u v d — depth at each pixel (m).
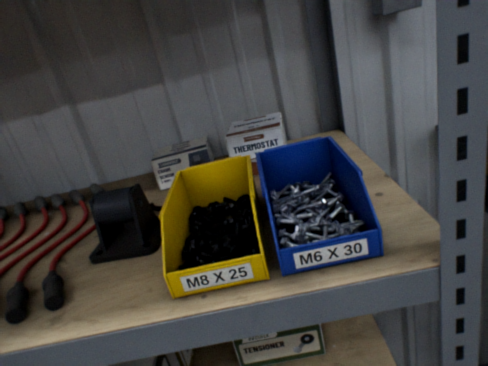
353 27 0.712
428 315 1.009
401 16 0.708
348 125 0.792
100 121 0.778
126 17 0.700
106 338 0.361
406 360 1.066
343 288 0.342
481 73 0.264
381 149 0.815
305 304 0.349
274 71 0.735
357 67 0.742
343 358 0.759
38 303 0.433
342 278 0.349
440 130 0.281
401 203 0.445
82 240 0.563
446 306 0.350
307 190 0.476
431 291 0.345
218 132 0.790
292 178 0.528
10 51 0.720
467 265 0.331
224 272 0.364
